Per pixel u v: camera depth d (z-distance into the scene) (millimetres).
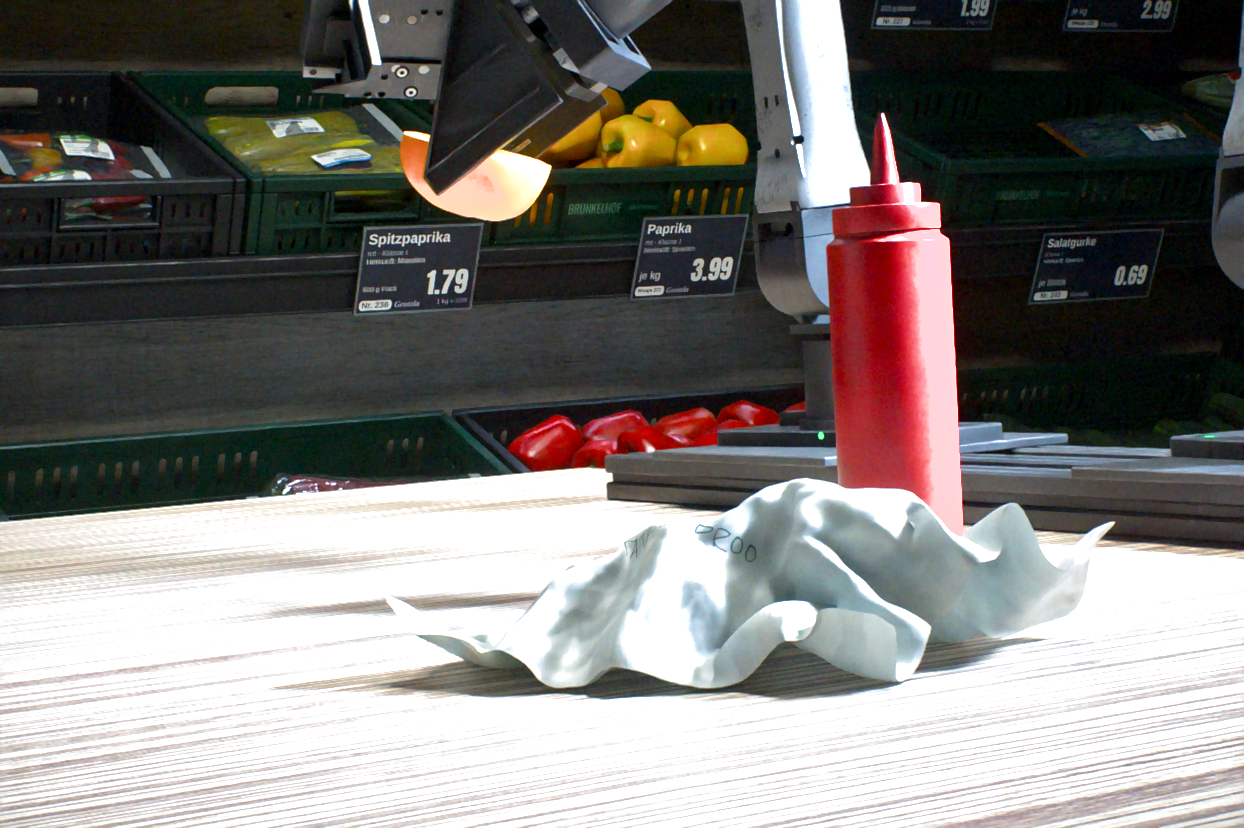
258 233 2744
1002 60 3782
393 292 2822
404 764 742
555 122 1227
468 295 2874
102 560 1463
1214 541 1224
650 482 1668
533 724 801
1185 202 3445
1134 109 3743
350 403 3022
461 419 3002
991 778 672
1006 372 3443
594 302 3193
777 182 1560
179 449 2844
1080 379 3521
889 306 1107
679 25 3491
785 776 691
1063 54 3843
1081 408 3547
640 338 3228
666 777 699
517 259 2904
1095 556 1196
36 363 2825
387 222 2819
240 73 3084
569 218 2949
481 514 1645
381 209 2901
